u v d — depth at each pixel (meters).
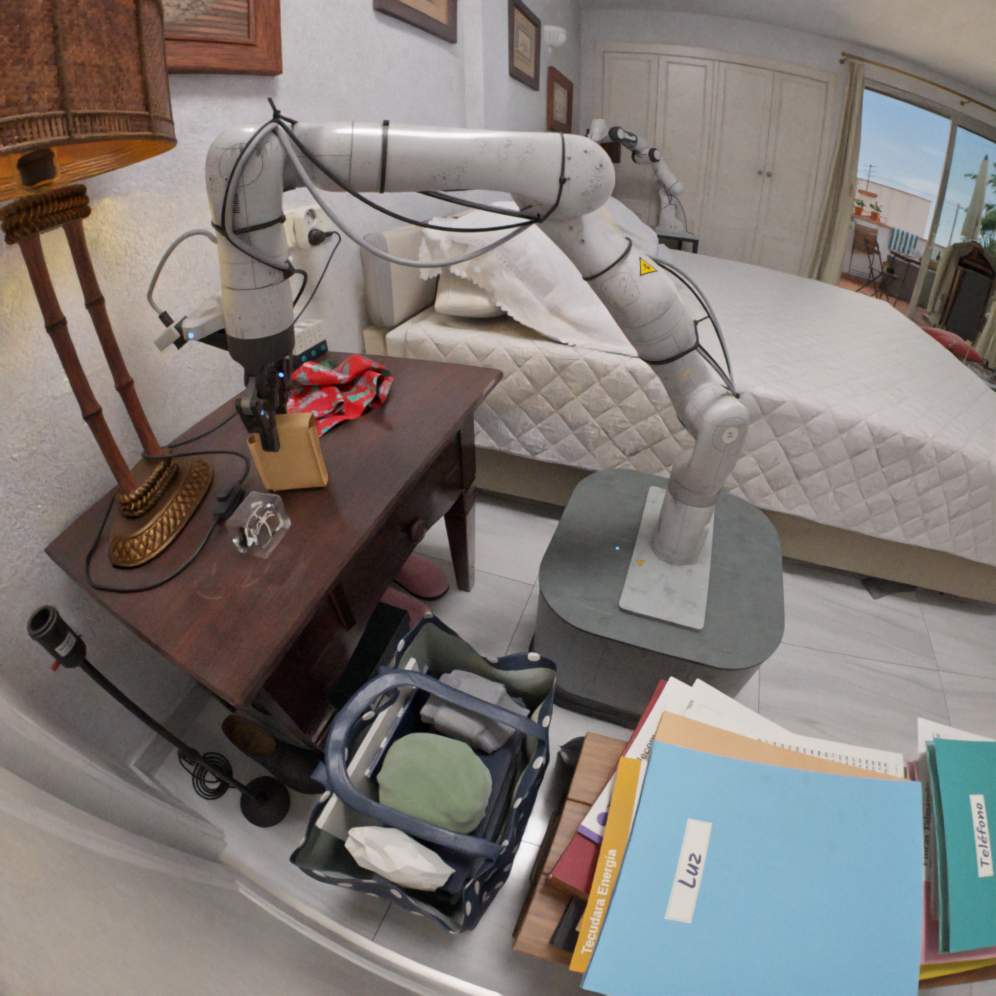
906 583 0.983
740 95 2.266
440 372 0.832
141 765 0.679
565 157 0.365
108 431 0.419
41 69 0.153
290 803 0.716
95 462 0.570
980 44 0.949
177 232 0.599
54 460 0.497
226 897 0.398
